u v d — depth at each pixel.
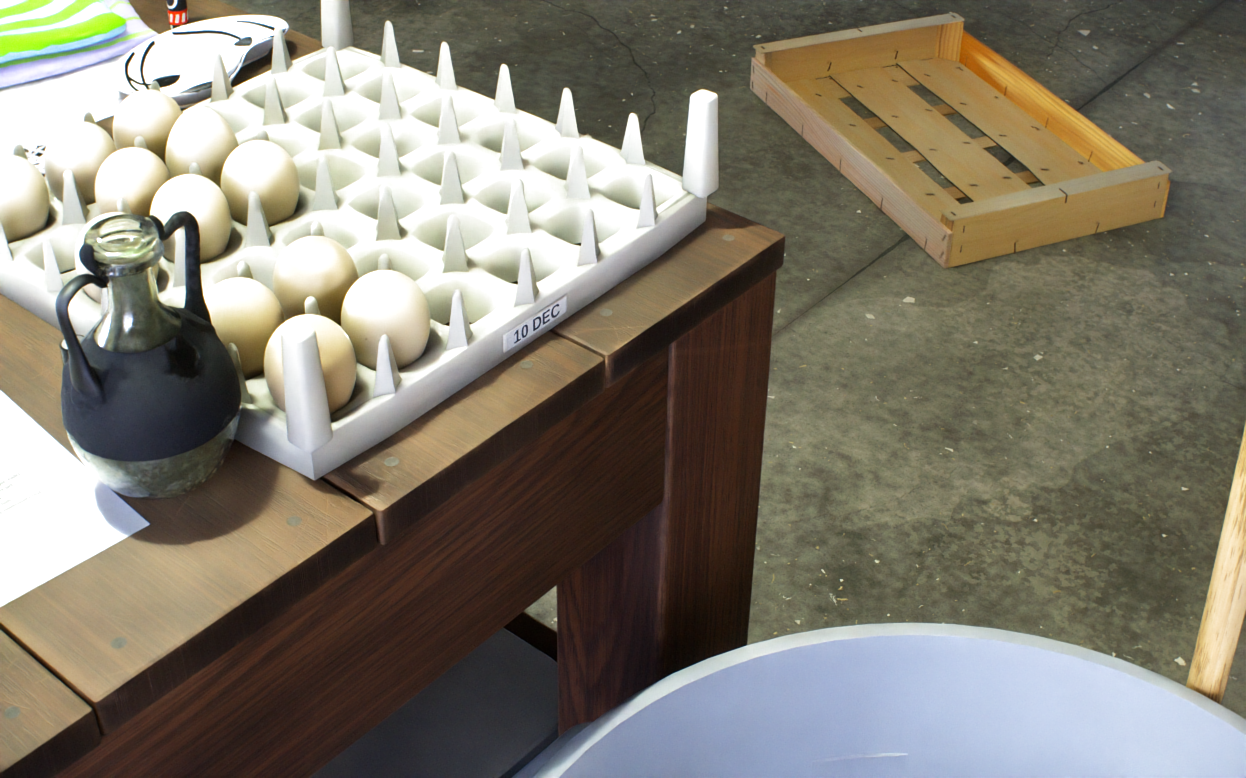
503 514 0.863
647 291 0.924
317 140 1.010
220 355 0.751
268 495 0.780
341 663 0.802
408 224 0.933
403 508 0.786
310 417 0.762
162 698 0.709
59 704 0.671
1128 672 0.950
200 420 0.736
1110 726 0.970
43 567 0.736
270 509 0.772
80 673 0.685
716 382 0.984
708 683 0.949
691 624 1.082
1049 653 0.965
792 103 2.696
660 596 1.038
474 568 0.861
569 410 0.866
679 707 0.945
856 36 2.821
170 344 0.730
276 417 0.791
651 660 1.074
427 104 1.052
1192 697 0.934
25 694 0.675
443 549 0.833
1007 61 2.804
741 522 1.082
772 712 0.985
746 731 0.984
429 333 0.849
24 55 1.105
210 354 0.744
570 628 1.116
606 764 0.919
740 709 0.973
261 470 0.795
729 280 0.944
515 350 0.874
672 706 0.940
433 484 0.798
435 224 0.941
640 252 0.934
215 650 0.720
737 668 0.955
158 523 0.762
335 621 0.786
